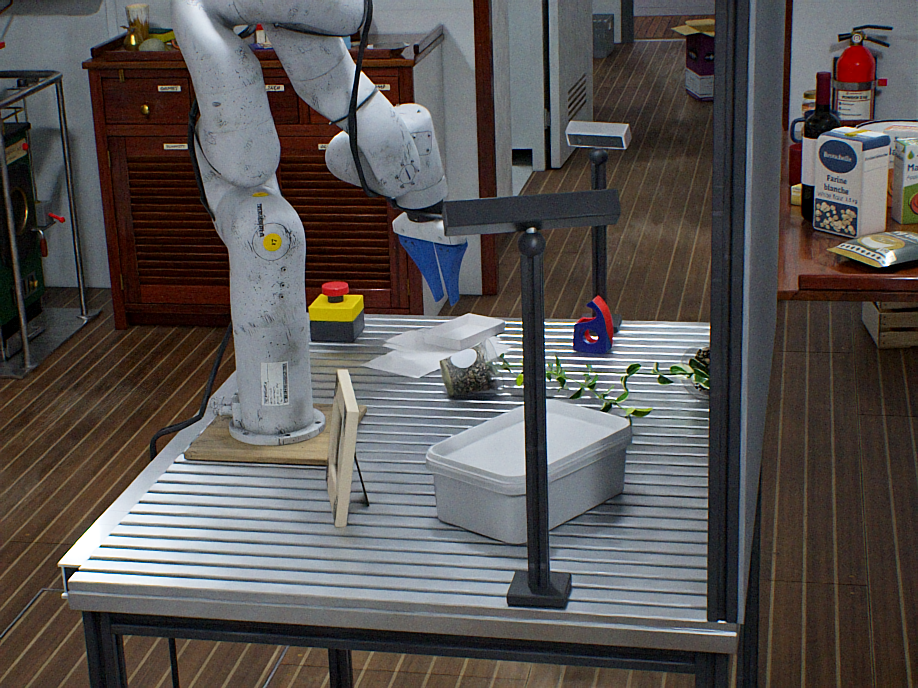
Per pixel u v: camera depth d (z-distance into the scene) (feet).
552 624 6.152
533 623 6.167
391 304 18.278
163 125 18.129
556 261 20.667
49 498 14.853
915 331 17.272
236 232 7.339
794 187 13.032
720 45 5.366
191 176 18.277
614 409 7.908
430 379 8.384
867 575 12.891
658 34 35.001
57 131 19.991
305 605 6.357
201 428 7.955
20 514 14.567
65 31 19.572
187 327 18.994
